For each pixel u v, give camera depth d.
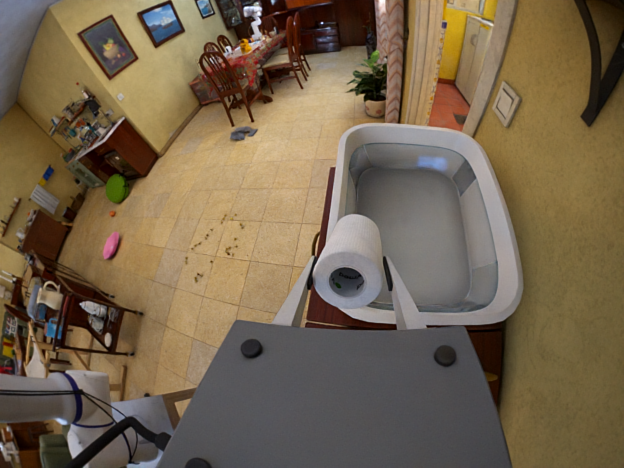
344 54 3.106
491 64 0.291
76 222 2.615
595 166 0.110
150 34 1.586
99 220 2.315
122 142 1.911
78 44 0.804
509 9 0.151
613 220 0.087
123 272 1.705
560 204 0.189
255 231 1.589
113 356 1.282
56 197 2.364
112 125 1.763
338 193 0.340
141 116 2.032
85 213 2.619
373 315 0.247
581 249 0.144
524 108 0.241
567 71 0.107
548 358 0.165
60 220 2.509
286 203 1.654
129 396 1.087
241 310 1.323
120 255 1.830
